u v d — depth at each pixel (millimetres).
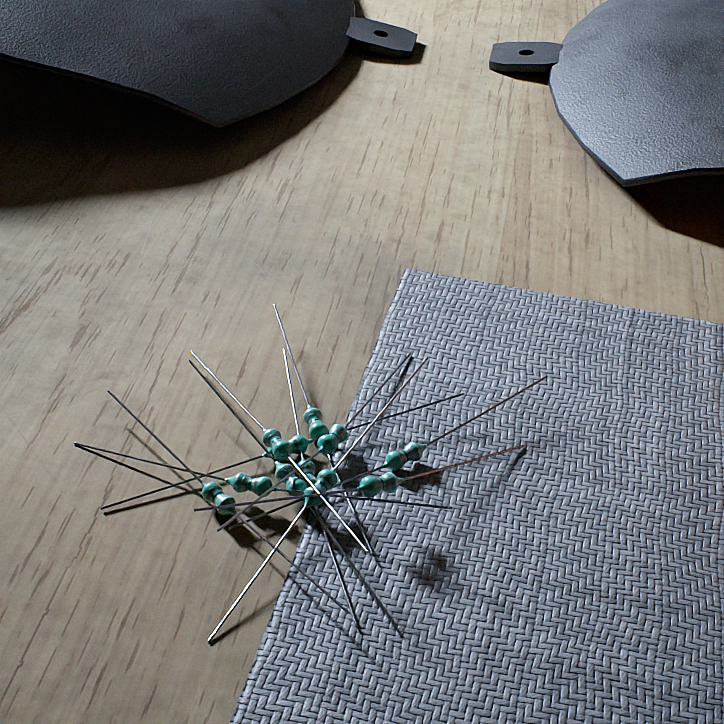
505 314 348
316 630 254
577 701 244
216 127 411
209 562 269
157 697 240
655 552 278
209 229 376
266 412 310
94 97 441
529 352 335
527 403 318
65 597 258
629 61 446
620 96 431
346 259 368
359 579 266
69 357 322
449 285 358
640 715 243
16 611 255
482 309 350
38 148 409
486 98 461
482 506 287
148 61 413
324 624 256
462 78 474
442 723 238
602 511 288
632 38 461
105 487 285
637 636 259
